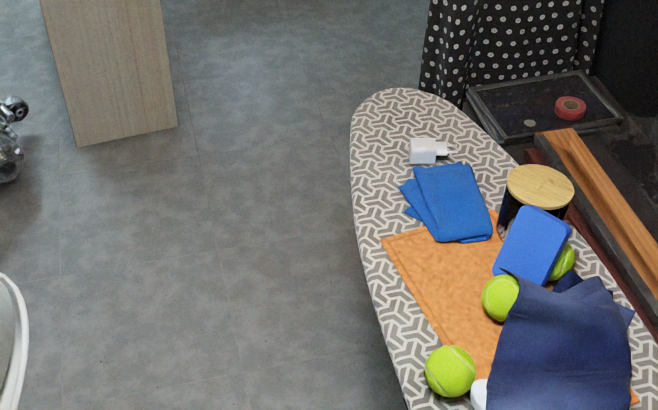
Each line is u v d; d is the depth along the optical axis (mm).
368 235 1335
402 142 1508
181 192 2694
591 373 1113
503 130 1729
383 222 1357
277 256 2489
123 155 2828
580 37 2144
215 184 2723
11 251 2498
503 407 1041
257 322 2306
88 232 2558
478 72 2109
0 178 2606
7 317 1168
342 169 2781
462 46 1984
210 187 2712
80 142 2849
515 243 1230
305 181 2736
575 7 2005
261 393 2137
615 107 1819
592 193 1553
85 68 2677
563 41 2064
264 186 2717
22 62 3235
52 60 3246
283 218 2608
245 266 2459
